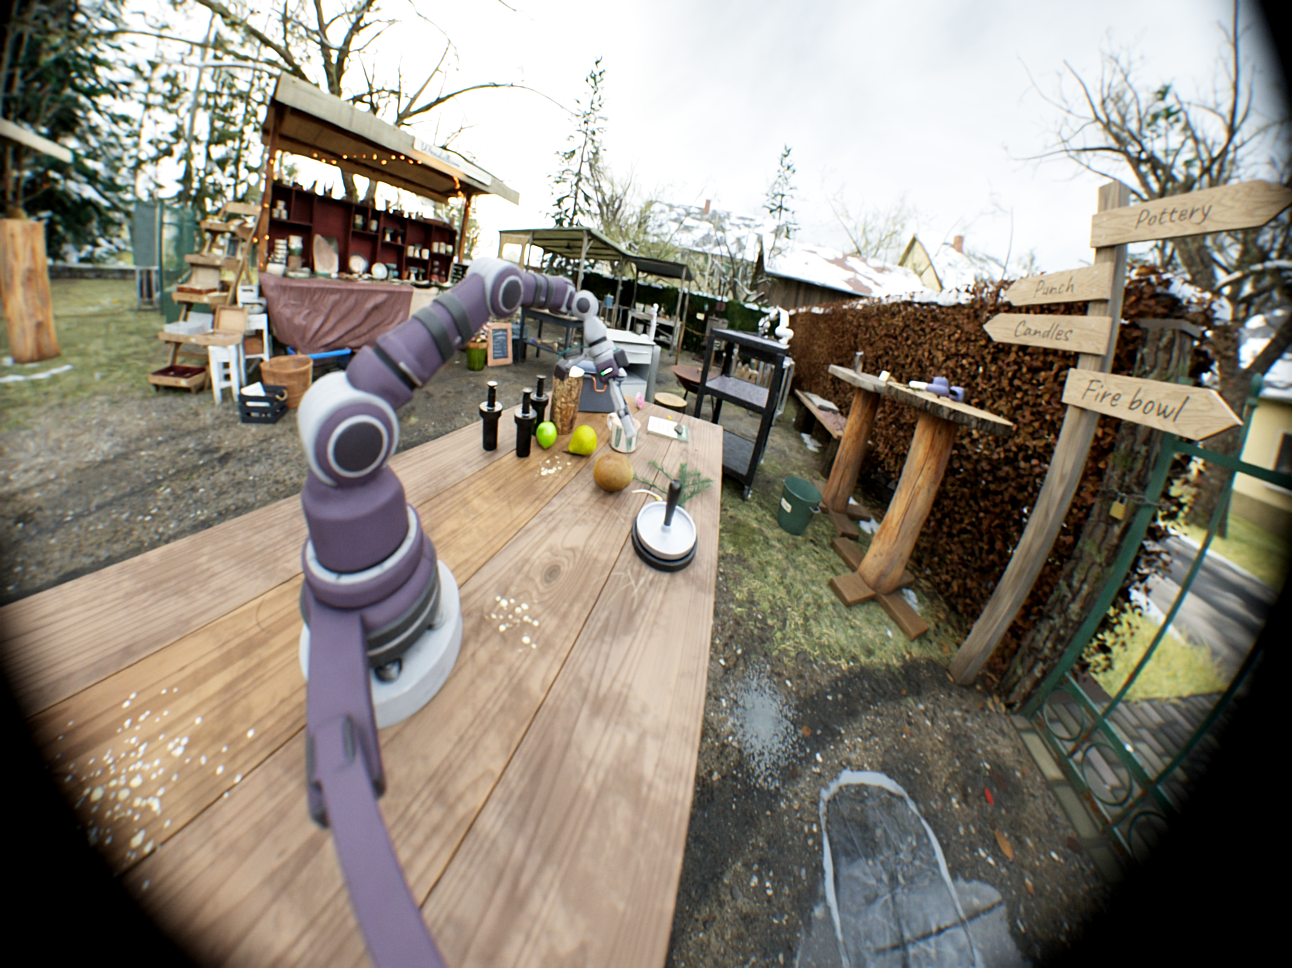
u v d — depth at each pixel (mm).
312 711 74
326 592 126
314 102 1142
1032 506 642
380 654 142
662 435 872
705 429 988
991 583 949
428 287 2803
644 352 1914
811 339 4518
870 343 2757
